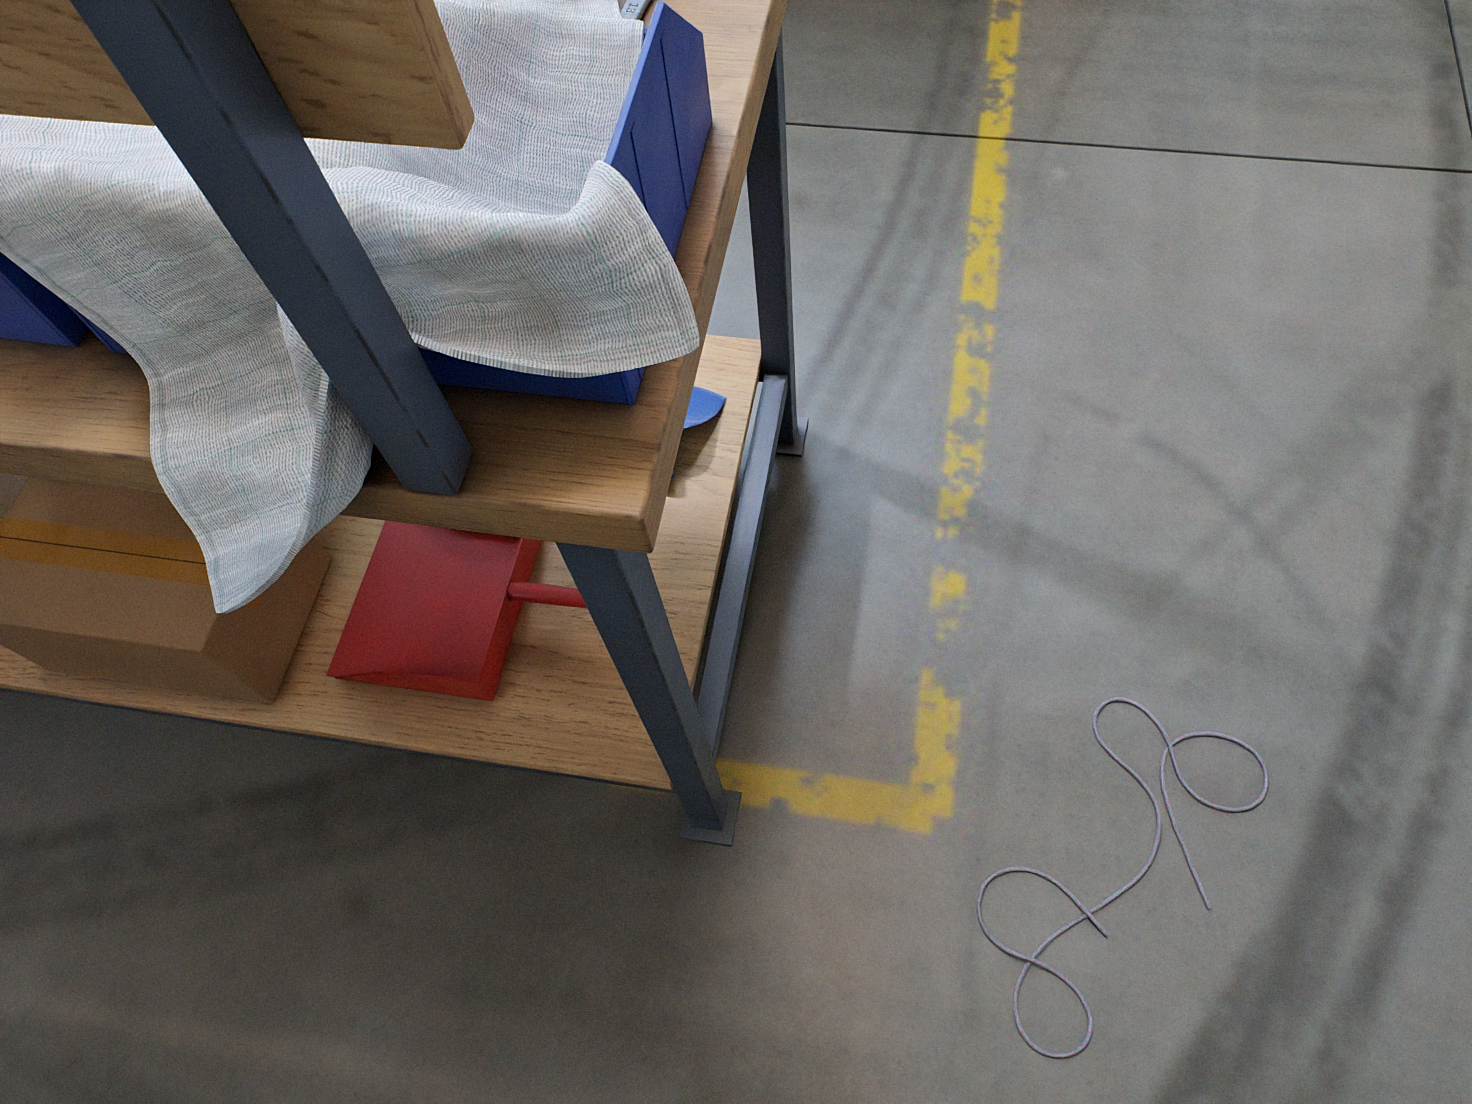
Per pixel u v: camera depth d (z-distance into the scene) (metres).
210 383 0.555
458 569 1.272
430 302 0.498
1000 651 1.403
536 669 1.208
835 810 1.315
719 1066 1.187
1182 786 1.307
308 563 1.238
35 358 0.595
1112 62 1.931
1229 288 1.670
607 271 0.460
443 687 1.175
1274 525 1.470
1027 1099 1.156
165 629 1.076
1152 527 1.478
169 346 0.547
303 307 0.411
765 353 1.379
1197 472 1.516
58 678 1.234
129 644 1.079
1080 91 1.899
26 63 0.360
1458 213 1.719
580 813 1.330
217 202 0.364
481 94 0.571
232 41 0.326
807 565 1.478
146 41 0.306
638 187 0.514
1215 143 1.821
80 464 0.577
